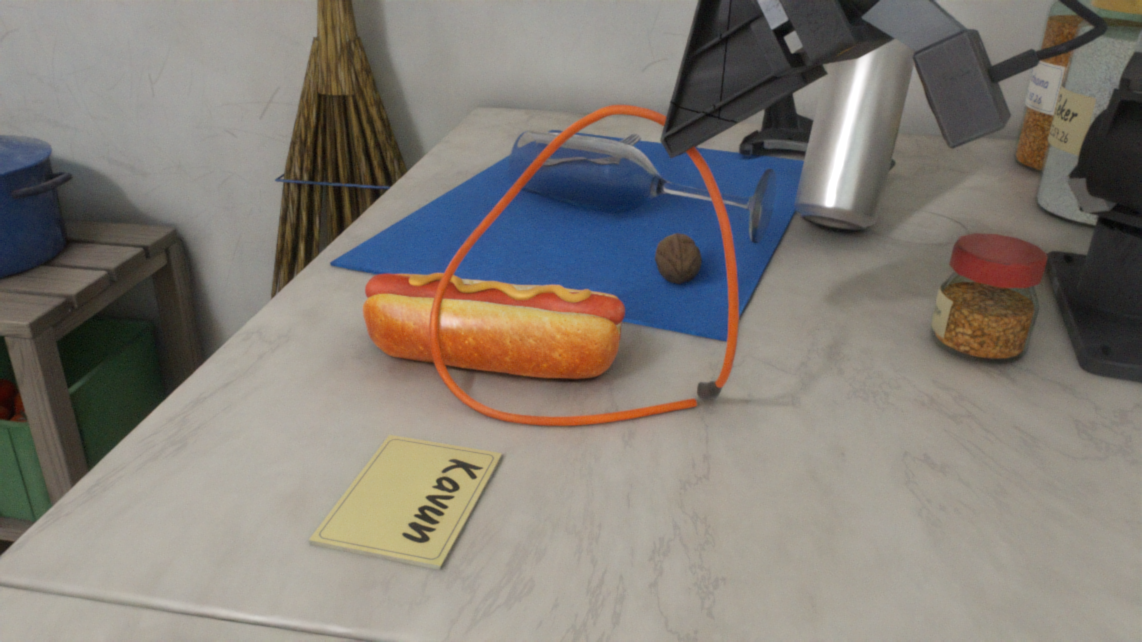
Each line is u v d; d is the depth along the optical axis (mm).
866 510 421
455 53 1117
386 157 1099
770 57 365
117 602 361
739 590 372
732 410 497
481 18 1094
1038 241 741
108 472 434
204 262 1305
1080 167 570
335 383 514
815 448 466
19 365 1016
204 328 1355
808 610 362
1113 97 542
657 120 444
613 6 1064
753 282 646
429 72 1133
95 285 1098
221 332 1354
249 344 554
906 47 703
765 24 362
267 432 468
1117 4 709
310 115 1093
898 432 480
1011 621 358
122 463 441
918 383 528
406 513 408
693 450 462
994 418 495
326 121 1103
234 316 1338
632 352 555
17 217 1082
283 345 553
